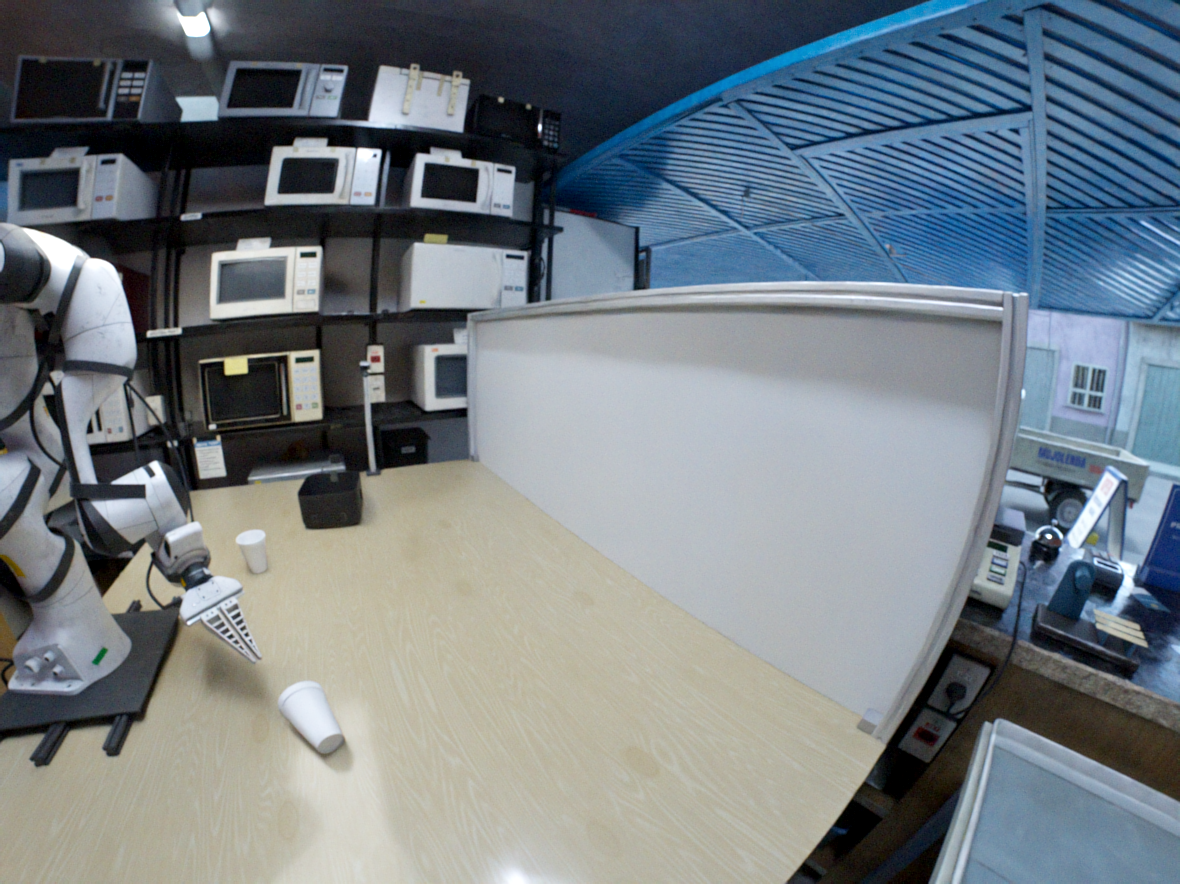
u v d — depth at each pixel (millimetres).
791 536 577
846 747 397
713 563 716
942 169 1056
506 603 795
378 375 1643
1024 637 326
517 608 781
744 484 650
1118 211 636
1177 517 287
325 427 1457
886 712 391
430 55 1955
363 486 1366
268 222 1220
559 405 1129
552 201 1975
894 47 635
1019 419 2532
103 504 290
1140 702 166
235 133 983
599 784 393
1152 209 526
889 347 429
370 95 2311
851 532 491
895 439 433
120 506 311
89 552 837
